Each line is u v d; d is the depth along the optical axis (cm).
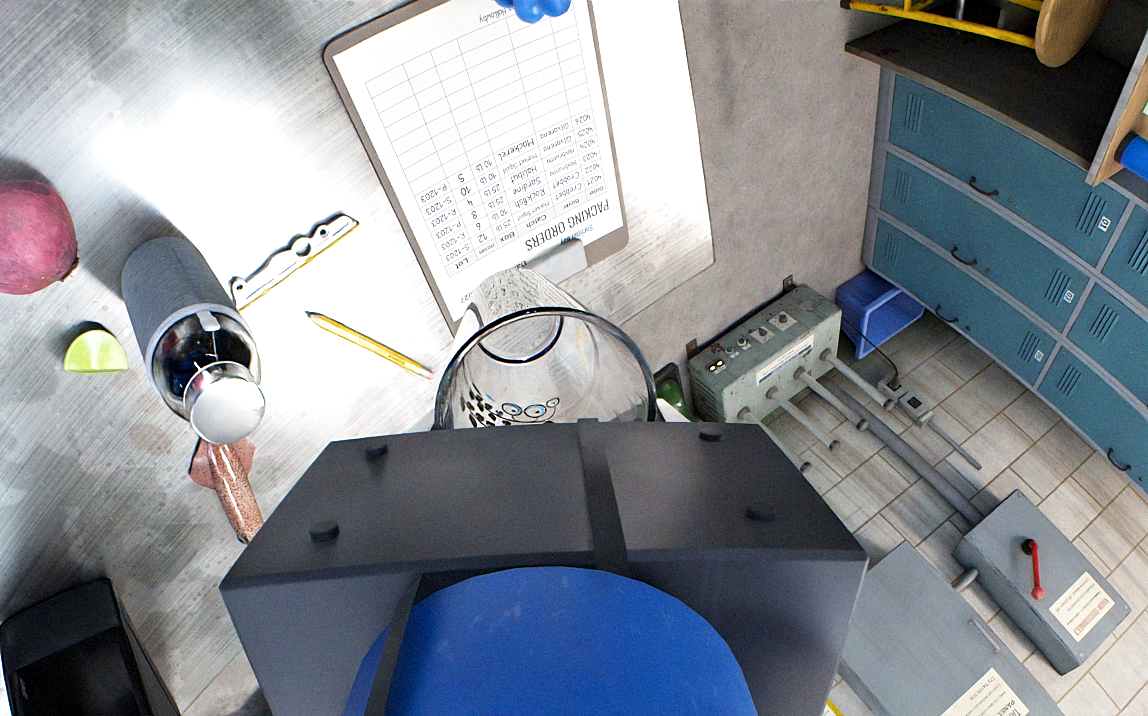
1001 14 101.9
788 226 179.3
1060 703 201.8
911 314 238.0
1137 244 114.0
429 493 12.5
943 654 199.8
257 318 42.8
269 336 44.9
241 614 10.6
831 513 12.1
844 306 227.2
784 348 201.9
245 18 23.7
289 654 11.4
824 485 237.5
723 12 100.7
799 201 171.1
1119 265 123.6
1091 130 98.8
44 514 42.0
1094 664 200.7
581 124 43.4
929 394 234.1
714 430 15.1
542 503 12.1
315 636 11.1
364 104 32.8
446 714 7.1
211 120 28.0
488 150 41.5
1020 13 102.1
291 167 34.2
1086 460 213.3
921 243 181.3
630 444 14.6
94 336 33.6
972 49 111.3
